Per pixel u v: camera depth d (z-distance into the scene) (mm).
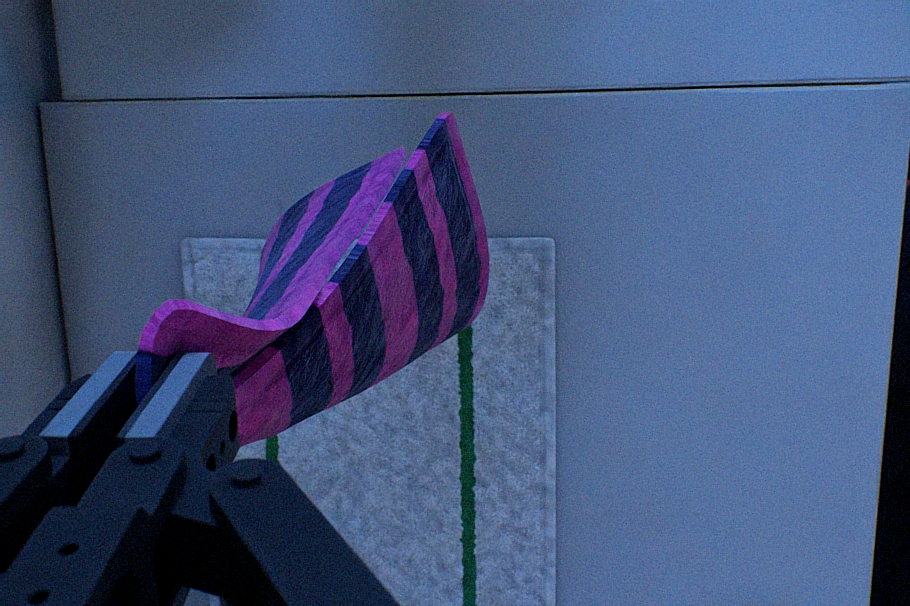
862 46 538
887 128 544
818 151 555
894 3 529
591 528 641
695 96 564
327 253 249
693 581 633
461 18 584
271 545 124
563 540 648
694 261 586
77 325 697
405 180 265
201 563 141
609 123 578
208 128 639
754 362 591
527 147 593
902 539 815
